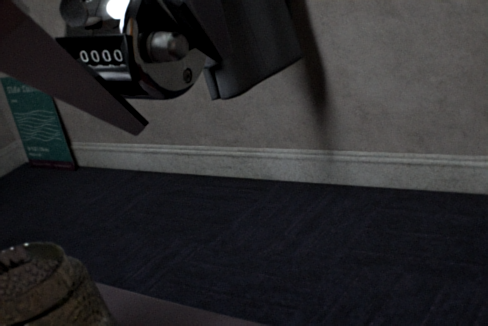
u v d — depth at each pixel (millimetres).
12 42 129
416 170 2100
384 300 1645
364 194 2212
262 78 1840
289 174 2450
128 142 2952
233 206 2394
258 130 2438
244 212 2326
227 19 1731
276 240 2083
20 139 3527
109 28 173
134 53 173
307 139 2324
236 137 2528
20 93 3227
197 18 171
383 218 2031
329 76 2111
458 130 1944
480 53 1757
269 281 1874
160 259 2163
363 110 2111
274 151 2438
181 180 2752
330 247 1958
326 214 2155
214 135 2593
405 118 2033
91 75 164
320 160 2323
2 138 3489
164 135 2774
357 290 1718
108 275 2150
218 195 2517
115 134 2975
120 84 183
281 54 1886
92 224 2570
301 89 2209
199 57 201
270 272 1917
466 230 1836
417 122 2016
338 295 1721
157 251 2221
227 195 2495
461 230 1843
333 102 2163
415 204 2056
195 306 1850
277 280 1868
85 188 2962
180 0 167
